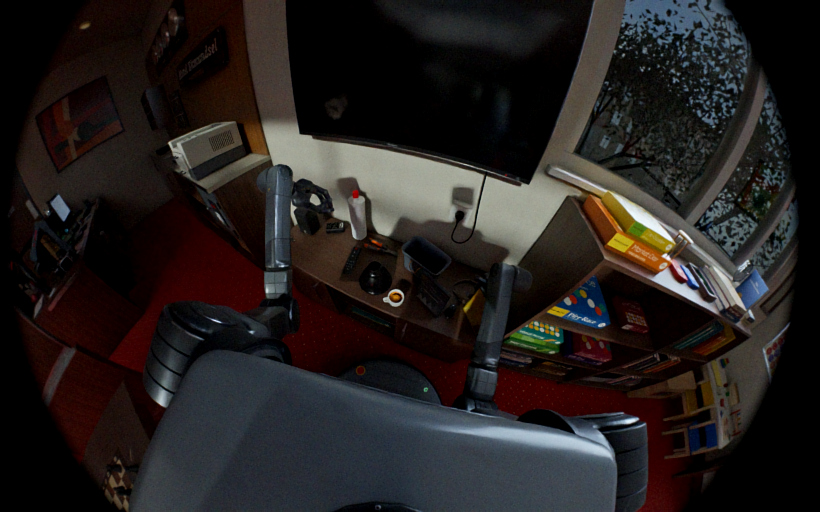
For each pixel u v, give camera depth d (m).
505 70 0.347
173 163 1.002
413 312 0.736
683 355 0.291
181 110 1.054
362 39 0.404
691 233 0.325
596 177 0.483
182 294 1.048
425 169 0.711
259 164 0.956
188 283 1.135
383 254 0.949
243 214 0.960
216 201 0.817
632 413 0.557
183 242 1.446
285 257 0.475
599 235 0.356
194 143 0.651
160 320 0.093
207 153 0.746
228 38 0.509
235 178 0.836
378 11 0.335
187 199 1.275
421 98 0.478
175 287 1.069
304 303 1.238
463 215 0.715
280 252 0.462
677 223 0.358
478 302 0.641
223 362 0.070
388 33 0.375
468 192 0.701
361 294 0.775
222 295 1.146
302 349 1.003
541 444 0.052
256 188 0.995
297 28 0.409
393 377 0.760
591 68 0.277
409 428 0.063
